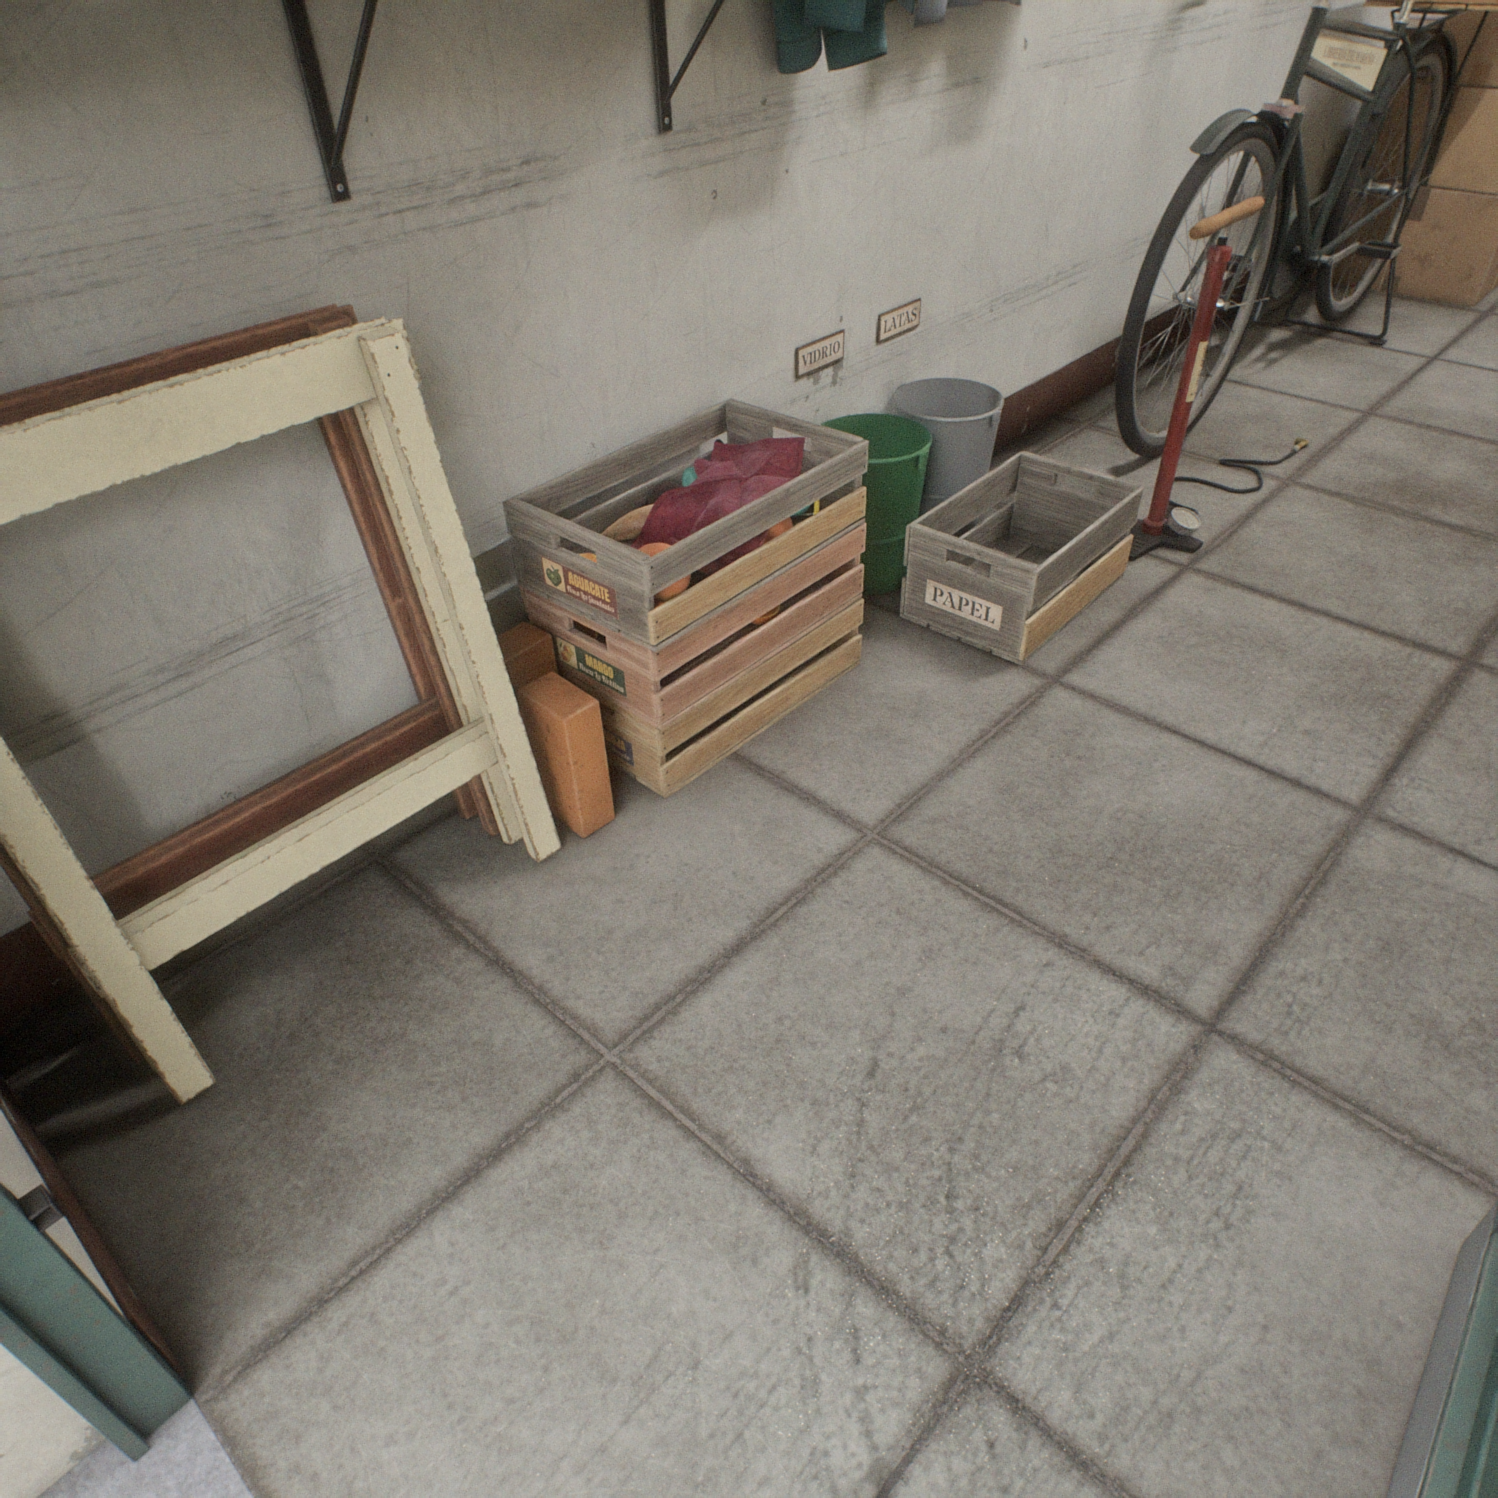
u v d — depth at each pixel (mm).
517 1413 1050
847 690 1969
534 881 1612
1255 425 2849
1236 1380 1055
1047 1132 1268
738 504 1716
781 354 2009
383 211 1346
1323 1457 1003
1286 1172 1222
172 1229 1205
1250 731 1844
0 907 1359
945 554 2004
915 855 1633
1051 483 2250
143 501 1280
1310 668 1984
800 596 1928
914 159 2056
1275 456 2696
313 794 1451
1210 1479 991
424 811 1741
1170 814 1688
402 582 1438
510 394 1601
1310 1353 1073
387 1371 1083
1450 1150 1237
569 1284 1146
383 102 1291
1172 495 2545
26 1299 867
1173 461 2266
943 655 2049
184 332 1236
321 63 1223
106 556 1276
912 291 2227
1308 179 3581
